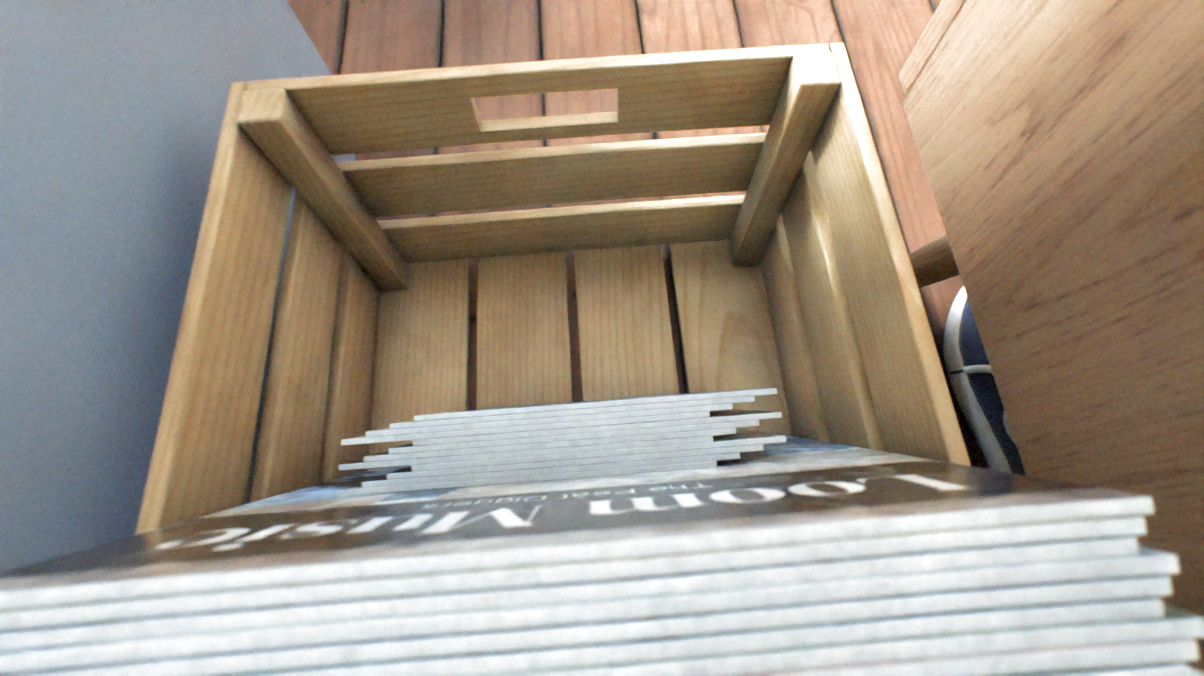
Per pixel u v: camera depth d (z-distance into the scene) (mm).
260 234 322
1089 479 222
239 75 384
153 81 307
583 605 133
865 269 304
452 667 129
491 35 626
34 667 131
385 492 266
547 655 130
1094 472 219
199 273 275
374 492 266
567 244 496
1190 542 185
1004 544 138
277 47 435
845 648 129
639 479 247
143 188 294
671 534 141
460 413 279
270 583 136
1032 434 249
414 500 234
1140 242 194
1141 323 196
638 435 275
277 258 337
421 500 233
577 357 491
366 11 641
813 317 385
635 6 641
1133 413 201
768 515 154
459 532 163
